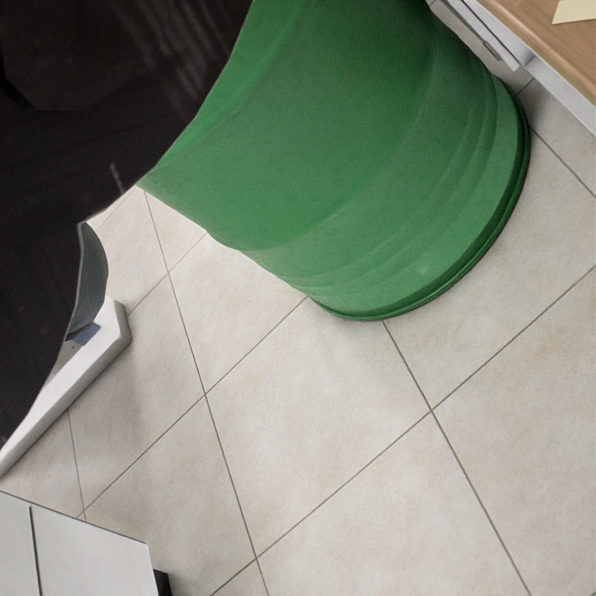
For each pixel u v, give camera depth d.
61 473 2.355
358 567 1.572
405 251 1.630
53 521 1.636
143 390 2.256
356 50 1.410
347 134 1.449
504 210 1.678
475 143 1.601
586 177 1.596
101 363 2.406
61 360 2.358
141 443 2.167
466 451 1.525
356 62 1.413
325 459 1.739
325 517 1.675
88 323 0.108
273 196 1.495
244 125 1.381
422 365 1.675
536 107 1.754
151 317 2.375
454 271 1.691
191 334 2.218
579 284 1.511
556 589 1.302
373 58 1.433
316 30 1.358
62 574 1.553
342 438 1.733
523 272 1.606
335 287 1.720
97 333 2.340
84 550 1.642
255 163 1.436
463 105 1.583
